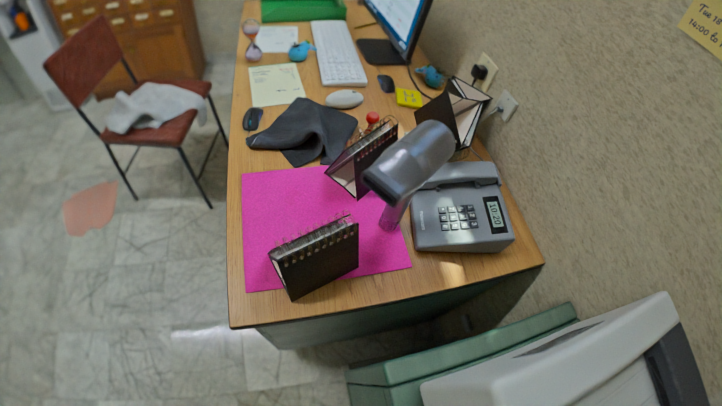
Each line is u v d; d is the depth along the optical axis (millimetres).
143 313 1083
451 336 1072
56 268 1093
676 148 309
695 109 269
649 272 368
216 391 980
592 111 449
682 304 308
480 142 789
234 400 974
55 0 1052
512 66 629
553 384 223
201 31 1824
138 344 1013
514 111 650
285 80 818
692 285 293
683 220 309
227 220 561
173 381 967
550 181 577
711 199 264
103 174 1410
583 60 443
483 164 603
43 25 1127
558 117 530
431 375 415
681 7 245
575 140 499
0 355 812
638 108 360
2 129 1476
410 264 560
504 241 546
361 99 786
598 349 244
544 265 614
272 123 709
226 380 1009
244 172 628
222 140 1644
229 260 519
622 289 420
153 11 1351
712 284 262
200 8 1681
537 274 637
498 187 606
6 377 774
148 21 1386
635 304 312
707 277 270
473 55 762
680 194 311
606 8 366
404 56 784
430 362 422
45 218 1209
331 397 1033
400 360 421
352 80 832
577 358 238
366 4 963
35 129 1516
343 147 687
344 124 723
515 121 656
